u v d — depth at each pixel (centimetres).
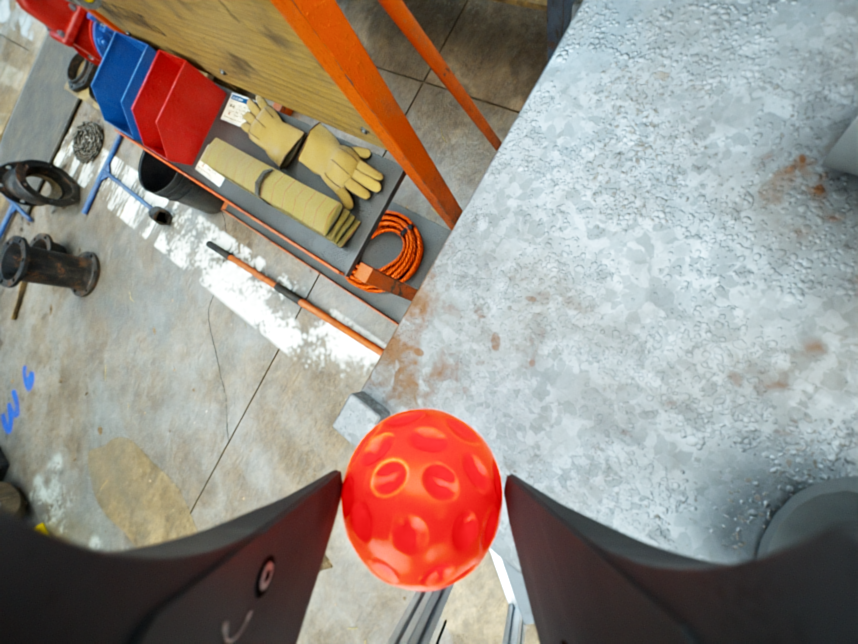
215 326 162.5
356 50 46.3
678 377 22.4
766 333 21.1
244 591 6.6
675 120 24.1
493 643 106.0
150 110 97.4
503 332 26.6
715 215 22.7
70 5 137.0
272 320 150.7
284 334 147.5
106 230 201.9
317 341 141.3
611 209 24.9
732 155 22.7
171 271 177.8
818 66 21.7
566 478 24.0
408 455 11.6
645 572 5.4
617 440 23.2
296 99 73.6
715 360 21.8
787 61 22.2
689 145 23.7
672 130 24.1
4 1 290.0
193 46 78.4
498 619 106.3
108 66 103.8
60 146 231.0
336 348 137.6
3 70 276.0
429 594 56.8
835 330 20.0
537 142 27.4
